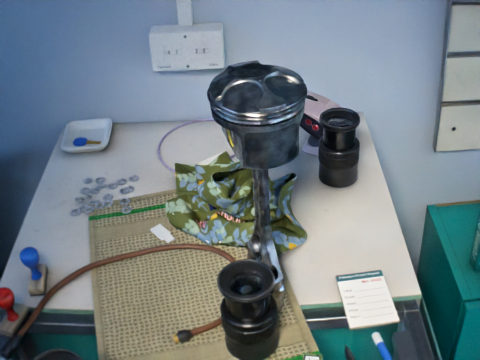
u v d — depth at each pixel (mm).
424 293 1297
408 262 804
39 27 1026
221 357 662
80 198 906
